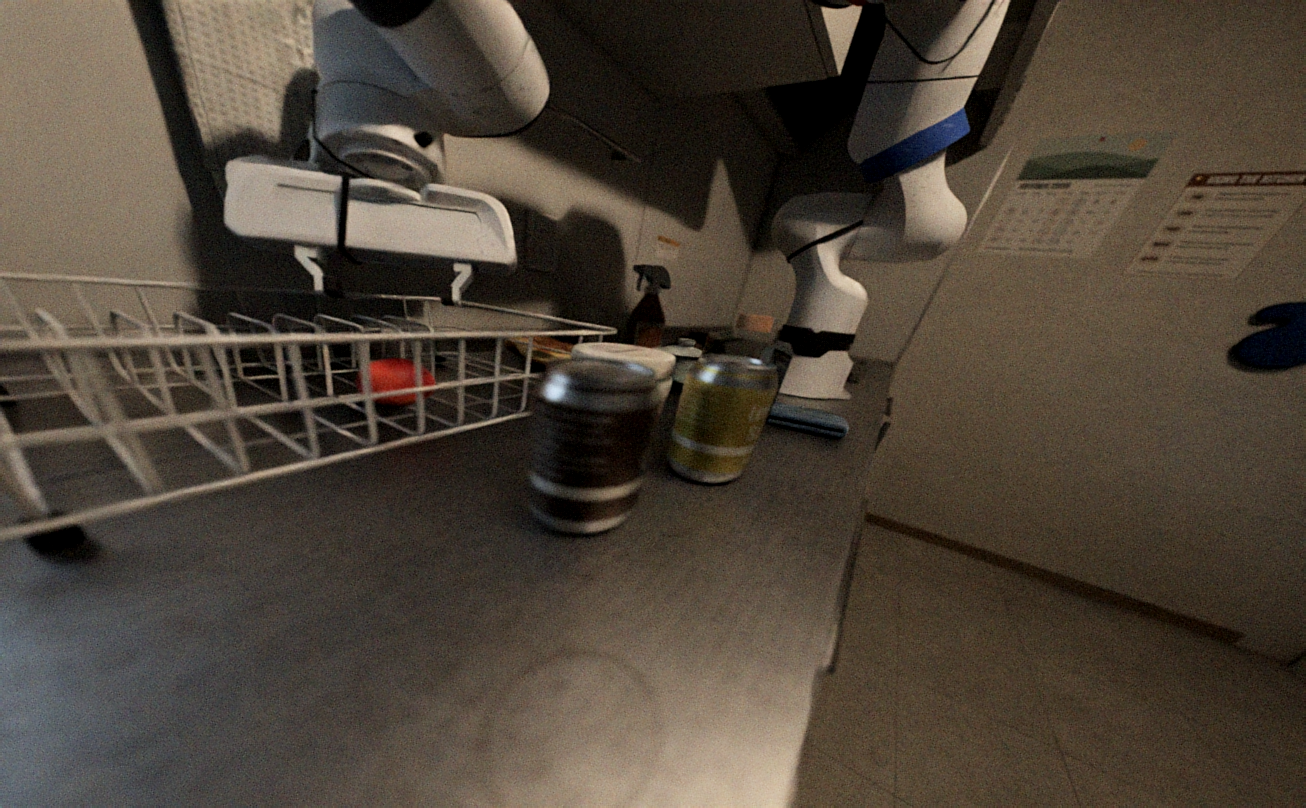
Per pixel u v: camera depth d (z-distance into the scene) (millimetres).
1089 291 1090
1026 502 1328
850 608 1132
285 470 213
